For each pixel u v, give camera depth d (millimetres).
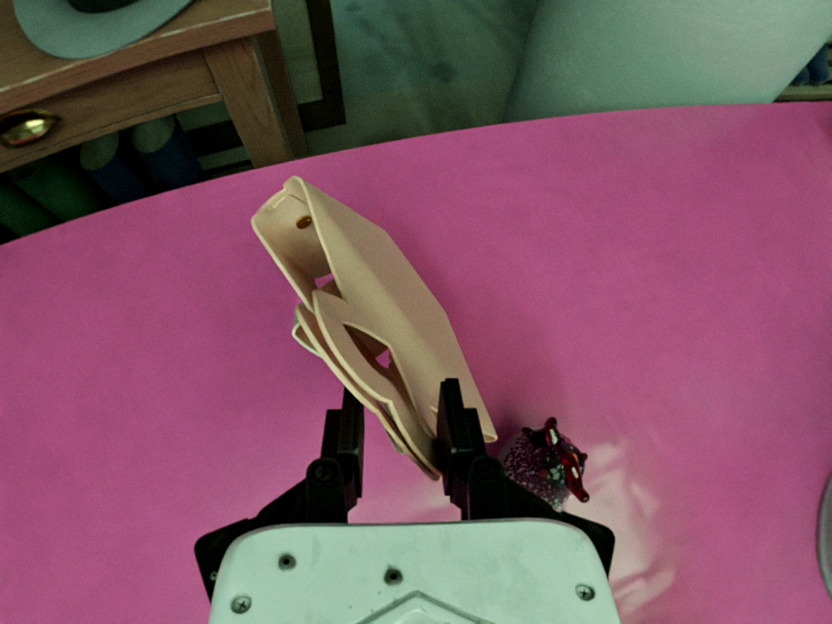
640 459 412
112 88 455
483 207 485
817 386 444
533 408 422
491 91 1432
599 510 395
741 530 392
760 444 420
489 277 460
